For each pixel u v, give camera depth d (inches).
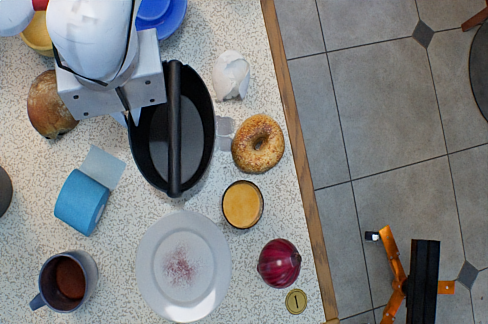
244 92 32.93
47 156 32.23
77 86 19.69
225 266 32.55
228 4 34.63
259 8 34.89
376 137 66.25
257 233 33.67
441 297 65.80
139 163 27.21
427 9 68.81
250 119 33.40
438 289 61.89
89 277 28.87
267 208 33.89
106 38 15.84
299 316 33.60
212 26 34.36
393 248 61.50
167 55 33.80
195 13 34.27
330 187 64.90
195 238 32.86
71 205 29.27
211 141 29.54
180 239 32.73
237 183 29.42
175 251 32.63
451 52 68.80
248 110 34.23
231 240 33.41
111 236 32.40
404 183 66.29
